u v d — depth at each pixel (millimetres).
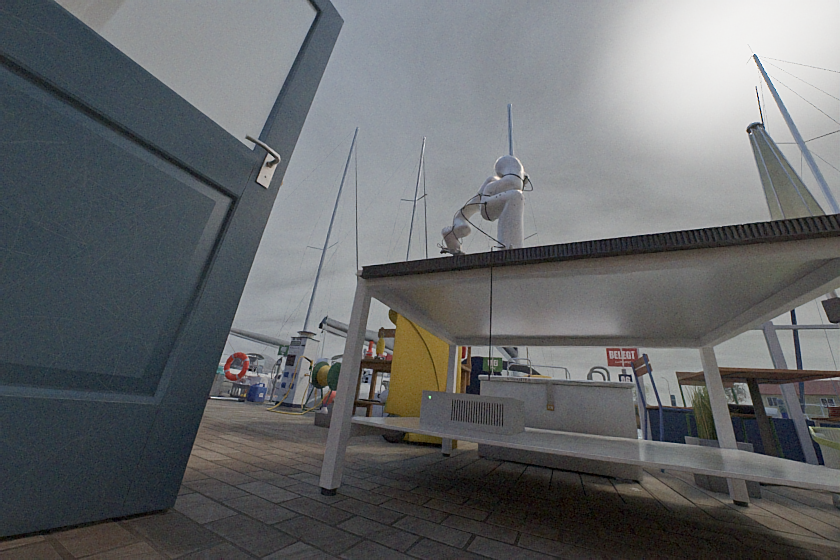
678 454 868
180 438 694
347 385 1030
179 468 684
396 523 767
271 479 996
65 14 586
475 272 985
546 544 725
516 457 1839
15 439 485
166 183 728
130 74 677
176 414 693
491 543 706
